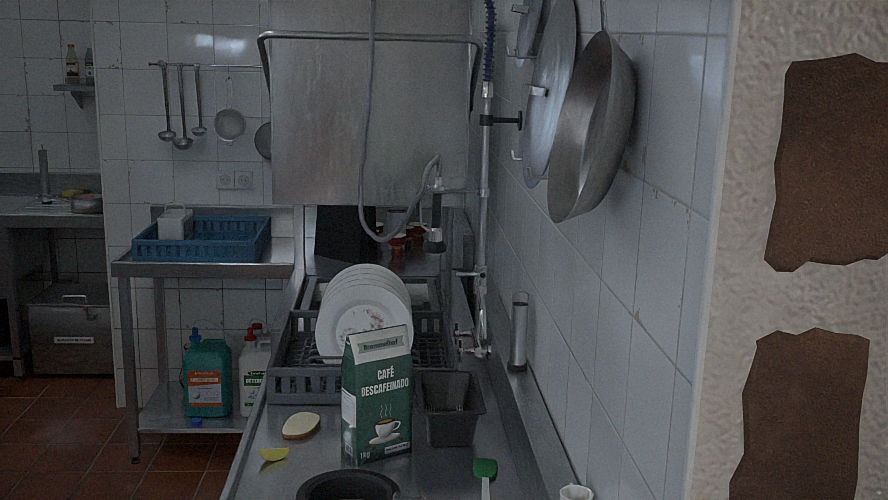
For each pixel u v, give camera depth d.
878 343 1.036
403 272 3.590
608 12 1.486
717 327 1.020
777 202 0.985
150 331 4.262
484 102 2.411
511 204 2.609
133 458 3.787
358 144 2.786
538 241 2.142
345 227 3.710
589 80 1.456
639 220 1.291
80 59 4.897
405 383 2.015
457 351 2.502
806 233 0.987
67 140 4.999
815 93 0.950
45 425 4.136
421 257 3.835
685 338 1.088
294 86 2.731
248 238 4.056
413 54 2.728
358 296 2.445
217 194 4.121
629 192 1.345
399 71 2.738
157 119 4.022
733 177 0.978
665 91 1.177
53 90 4.929
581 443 1.653
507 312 2.670
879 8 0.942
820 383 1.032
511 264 2.596
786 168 0.971
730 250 0.998
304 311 2.753
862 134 0.963
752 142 0.969
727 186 0.980
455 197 2.845
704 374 1.033
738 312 1.017
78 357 4.647
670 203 1.151
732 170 0.976
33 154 5.007
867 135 0.964
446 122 2.785
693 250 1.063
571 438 1.742
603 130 1.217
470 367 2.594
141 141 4.042
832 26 0.944
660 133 1.196
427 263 3.739
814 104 0.952
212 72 3.986
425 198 2.840
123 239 4.147
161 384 4.255
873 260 1.011
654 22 1.229
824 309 1.022
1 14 4.816
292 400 2.305
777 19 0.939
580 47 1.698
